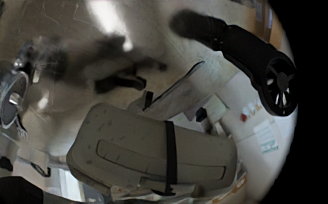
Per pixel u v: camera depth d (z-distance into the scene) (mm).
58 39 64
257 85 50
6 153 98
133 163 68
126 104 160
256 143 348
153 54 106
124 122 91
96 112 97
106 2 55
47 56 71
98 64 98
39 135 167
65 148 256
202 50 114
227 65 158
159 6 65
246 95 538
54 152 279
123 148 77
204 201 509
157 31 85
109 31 76
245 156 513
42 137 177
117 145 77
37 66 72
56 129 164
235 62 87
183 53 113
